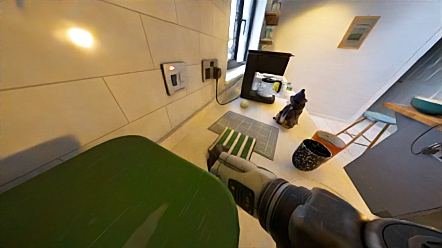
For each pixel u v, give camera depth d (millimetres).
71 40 123
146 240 62
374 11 1461
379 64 1703
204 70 411
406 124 875
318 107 2432
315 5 1662
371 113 1398
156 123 281
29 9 97
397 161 866
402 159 840
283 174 306
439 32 1323
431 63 1816
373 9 1456
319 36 1830
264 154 362
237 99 774
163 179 93
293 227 70
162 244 61
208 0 326
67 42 121
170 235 64
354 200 256
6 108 100
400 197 790
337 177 307
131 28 174
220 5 395
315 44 1906
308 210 74
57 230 61
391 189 851
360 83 1922
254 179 123
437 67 1730
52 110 125
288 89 1091
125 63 181
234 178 137
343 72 1944
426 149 715
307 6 1703
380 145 1015
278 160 347
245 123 515
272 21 1744
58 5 109
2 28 89
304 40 1939
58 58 119
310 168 281
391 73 1697
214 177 98
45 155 129
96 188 82
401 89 2139
